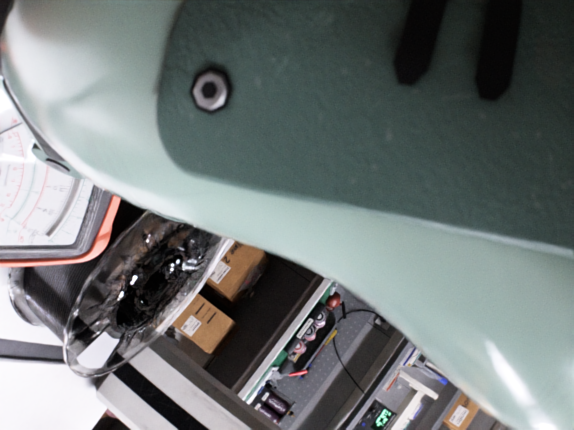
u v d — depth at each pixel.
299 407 2.649
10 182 0.154
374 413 2.387
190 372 0.550
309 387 2.681
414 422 6.508
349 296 2.826
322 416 2.668
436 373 2.796
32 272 0.305
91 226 0.185
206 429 0.520
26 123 0.071
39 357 0.413
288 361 2.779
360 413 2.359
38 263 0.180
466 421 2.302
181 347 2.566
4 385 0.368
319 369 2.753
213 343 2.233
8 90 0.059
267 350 2.059
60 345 0.438
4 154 0.147
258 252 2.365
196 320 2.273
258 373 2.003
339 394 2.700
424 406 6.568
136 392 0.538
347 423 2.438
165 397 0.534
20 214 0.165
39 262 0.180
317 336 2.768
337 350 2.735
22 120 0.072
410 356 2.459
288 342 2.085
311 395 2.666
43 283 0.302
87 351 0.329
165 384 0.540
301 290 2.903
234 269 2.339
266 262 2.629
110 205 0.184
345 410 2.669
